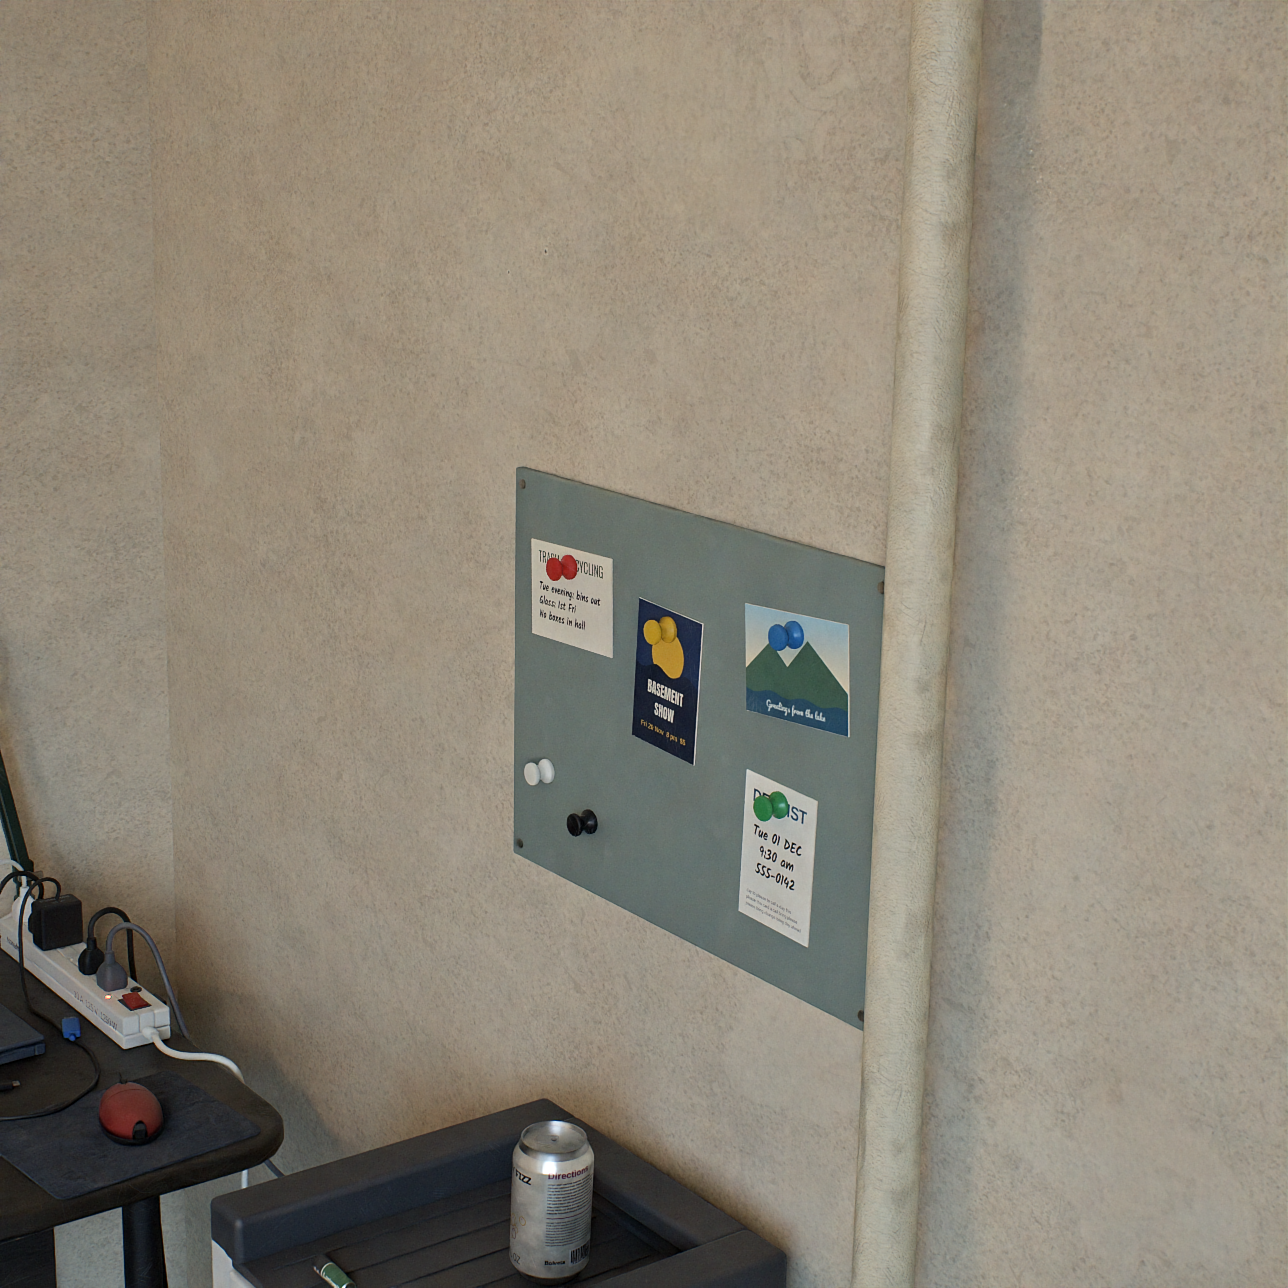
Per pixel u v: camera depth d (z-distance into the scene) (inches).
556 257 81.68
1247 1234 61.95
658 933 82.21
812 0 69.20
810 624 72.37
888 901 66.66
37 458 106.57
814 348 71.24
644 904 81.84
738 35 72.15
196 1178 86.37
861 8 67.56
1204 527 59.89
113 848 113.18
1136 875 63.43
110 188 105.90
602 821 83.27
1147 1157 64.52
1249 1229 61.87
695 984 80.81
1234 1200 62.16
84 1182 84.38
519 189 82.96
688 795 78.84
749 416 74.22
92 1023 98.17
